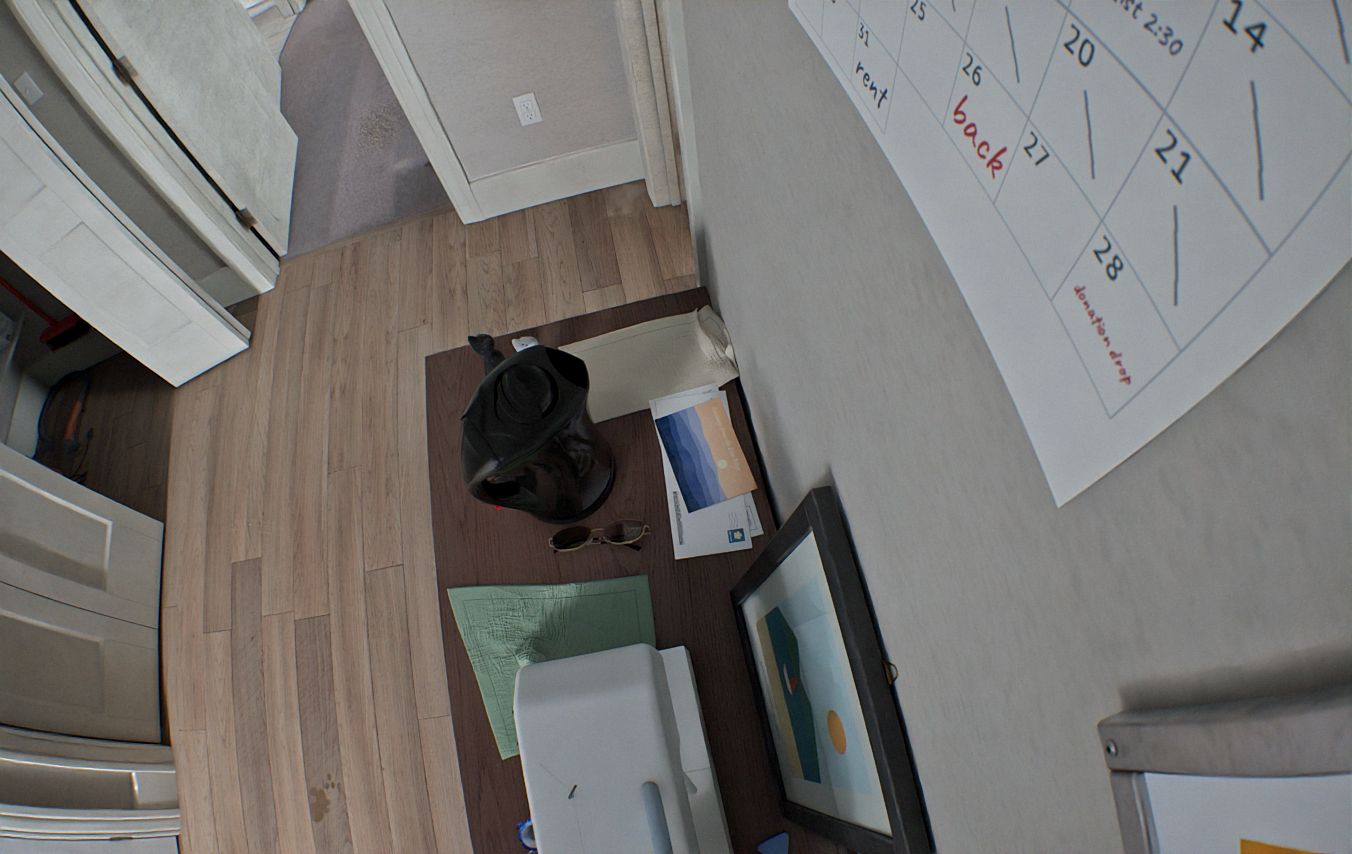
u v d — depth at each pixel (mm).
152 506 1860
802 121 342
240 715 1542
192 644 1642
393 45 1476
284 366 2019
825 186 337
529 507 841
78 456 2005
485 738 783
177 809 1417
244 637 1638
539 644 798
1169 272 108
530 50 1622
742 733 756
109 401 2093
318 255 2218
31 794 917
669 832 463
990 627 249
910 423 302
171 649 1641
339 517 1762
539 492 823
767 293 588
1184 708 121
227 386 2021
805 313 462
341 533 1741
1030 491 198
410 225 2209
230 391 2010
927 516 304
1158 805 125
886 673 426
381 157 2410
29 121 1012
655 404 950
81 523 1437
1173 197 100
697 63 619
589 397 968
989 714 261
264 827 1403
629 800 477
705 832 636
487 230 2145
